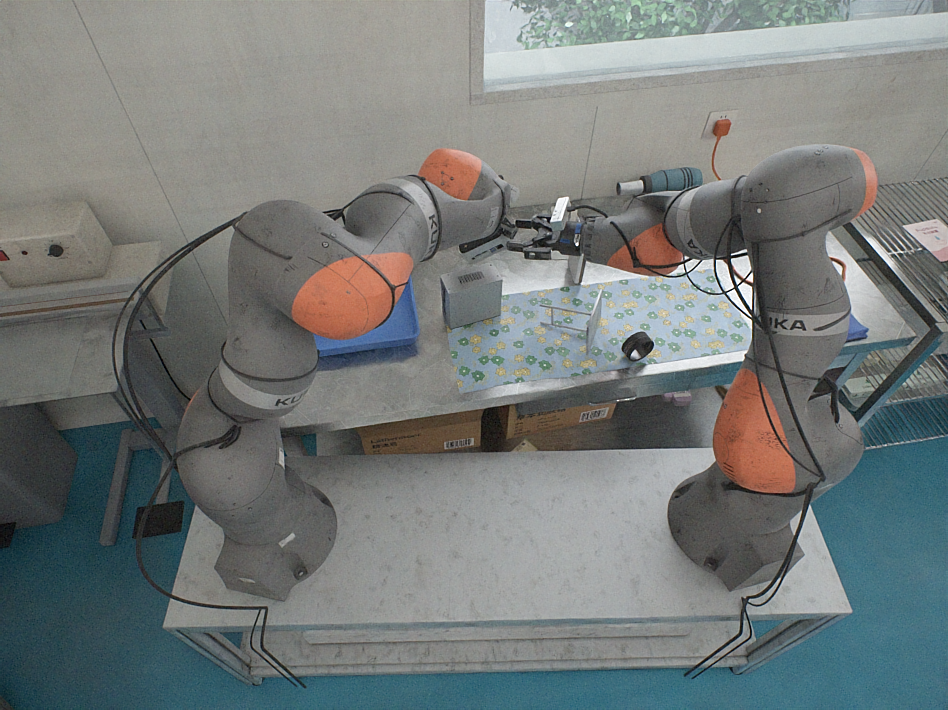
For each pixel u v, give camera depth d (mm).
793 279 917
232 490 962
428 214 916
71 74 1326
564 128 1638
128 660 1732
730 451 1016
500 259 1662
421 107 1522
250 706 1659
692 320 1517
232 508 975
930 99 1768
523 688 1680
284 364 855
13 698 1675
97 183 1534
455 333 1497
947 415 2033
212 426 981
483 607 1231
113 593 1849
